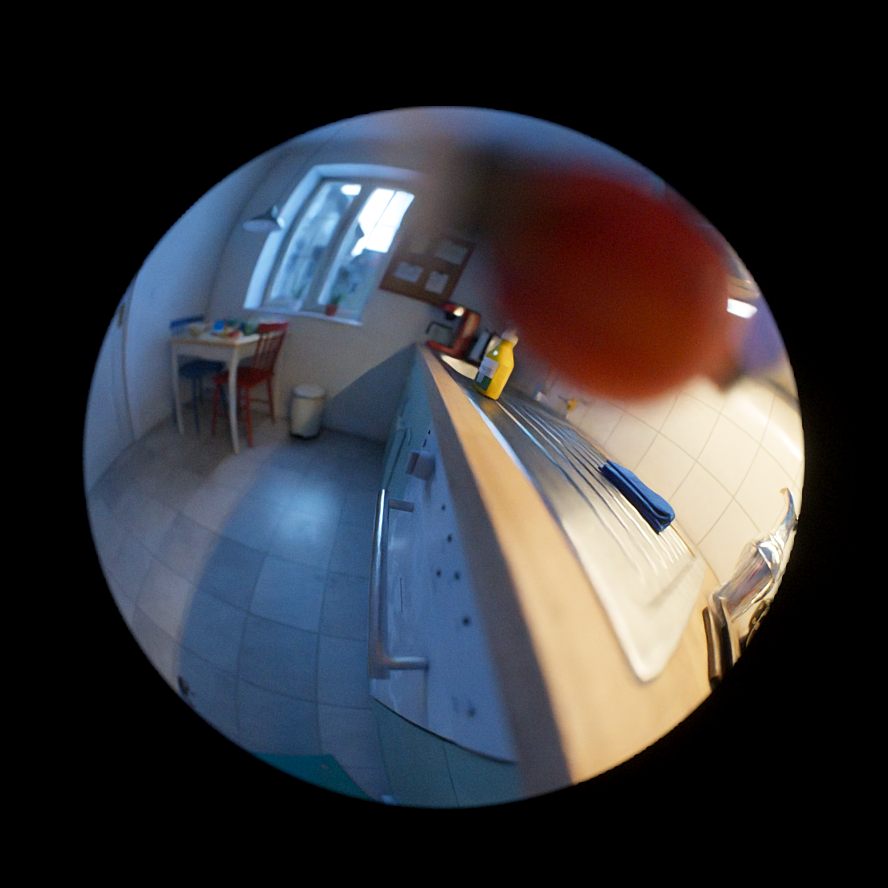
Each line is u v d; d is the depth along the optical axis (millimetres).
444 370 488
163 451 624
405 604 273
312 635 528
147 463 474
